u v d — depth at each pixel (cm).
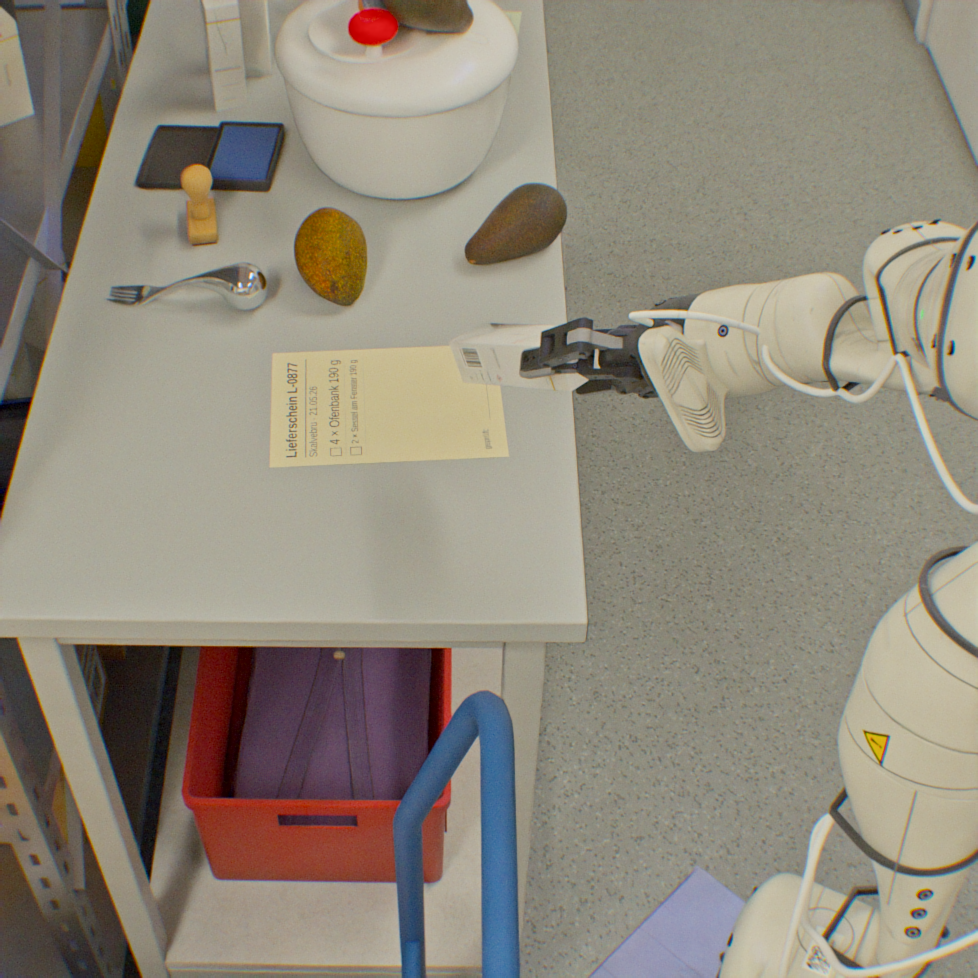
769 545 246.9
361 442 135.7
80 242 154.8
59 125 148.1
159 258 153.1
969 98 323.6
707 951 115.7
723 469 258.3
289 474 133.0
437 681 201.5
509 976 95.3
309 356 143.3
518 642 127.7
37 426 136.6
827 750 220.1
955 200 312.1
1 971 179.6
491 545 127.8
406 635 123.6
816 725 223.1
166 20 185.2
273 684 195.0
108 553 126.6
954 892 75.2
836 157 321.5
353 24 143.0
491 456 134.8
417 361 143.0
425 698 193.9
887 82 342.8
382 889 181.1
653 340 98.0
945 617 67.3
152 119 170.1
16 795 141.7
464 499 131.3
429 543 127.9
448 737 117.5
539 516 130.1
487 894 99.5
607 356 106.8
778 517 251.0
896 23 361.5
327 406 138.7
